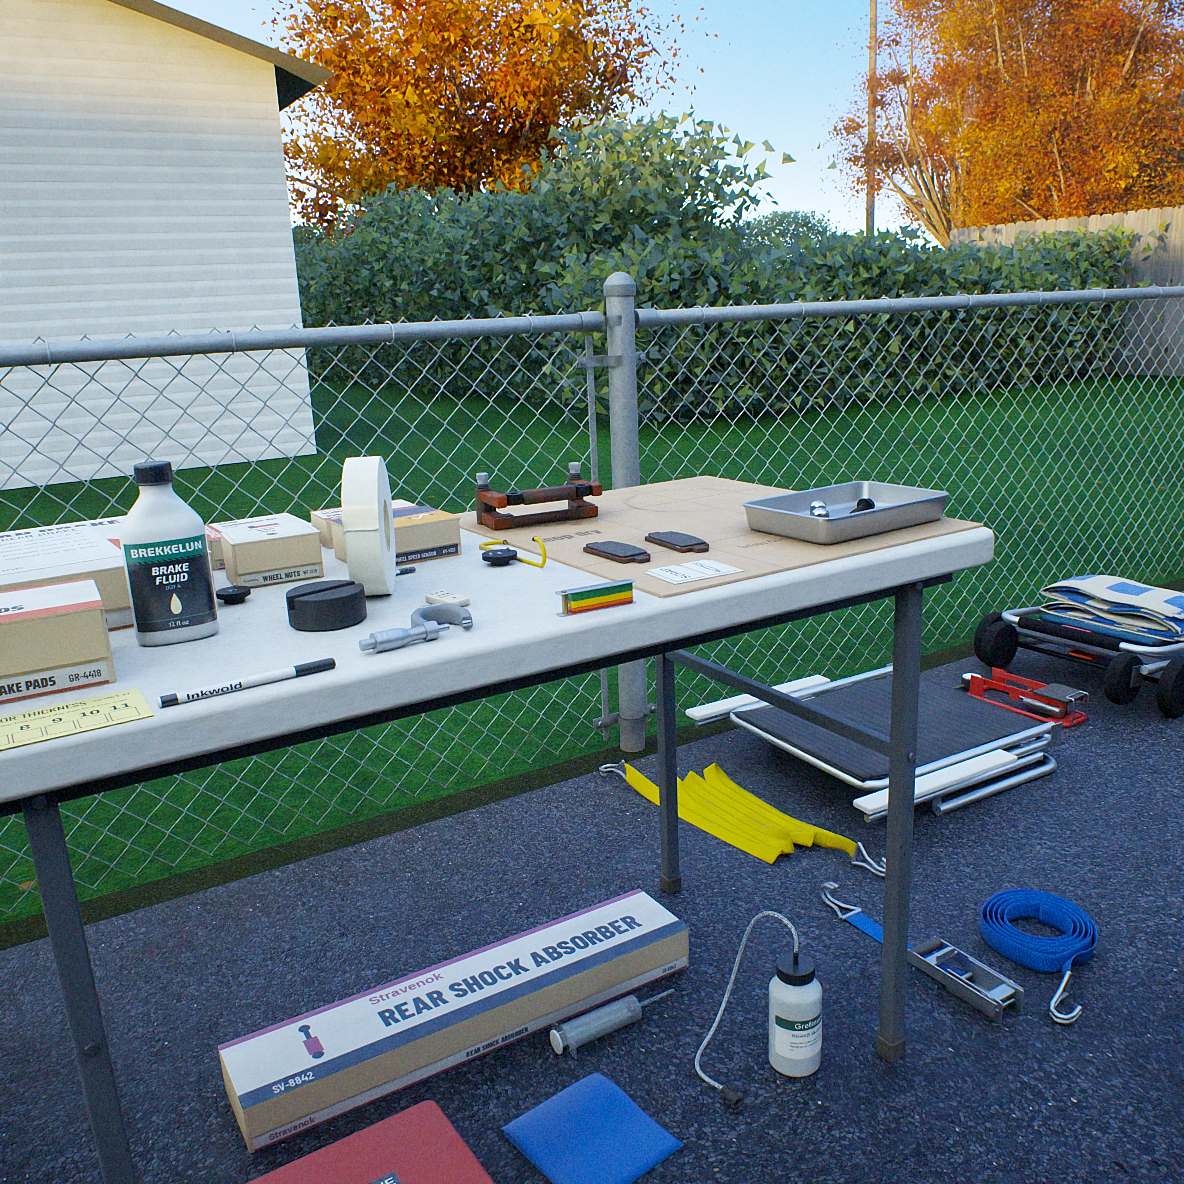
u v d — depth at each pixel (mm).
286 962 1721
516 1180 1263
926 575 1221
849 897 1832
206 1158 1317
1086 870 1876
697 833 2081
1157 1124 1295
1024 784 2216
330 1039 1421
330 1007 1488
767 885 1883
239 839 2067
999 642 2772
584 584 1120
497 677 945
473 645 933
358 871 1997
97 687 868
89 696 847
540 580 1145
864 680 2615
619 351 2238
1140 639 2633
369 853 2063
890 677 2691
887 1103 1356
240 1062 1383
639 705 2458
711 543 1264
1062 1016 1478
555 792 2287
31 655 837
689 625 1049
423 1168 1206
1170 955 1624
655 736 2567
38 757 755
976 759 2118
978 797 2142
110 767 784
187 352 1804
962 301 2770
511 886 1920
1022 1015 1508
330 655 923
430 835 2123
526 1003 1500
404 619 1022
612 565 1180
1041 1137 1286
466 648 928
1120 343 11862
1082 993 1548
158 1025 1576
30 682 844
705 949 1704
